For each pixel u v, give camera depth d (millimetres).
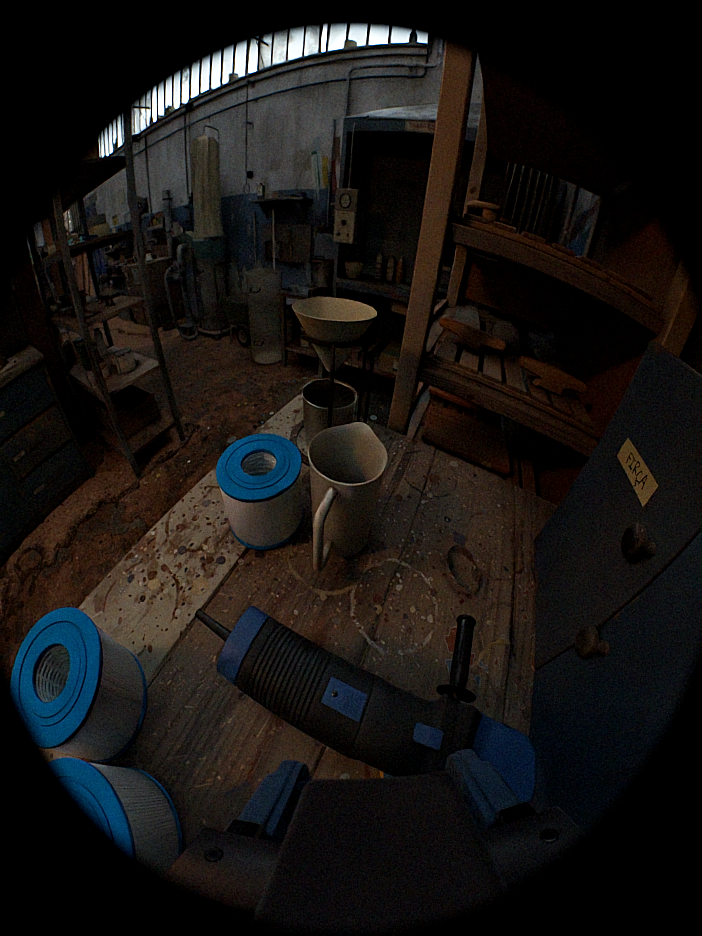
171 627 258
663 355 164
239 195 2490
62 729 113
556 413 468
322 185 2147
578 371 639
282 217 2479
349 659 265
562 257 332
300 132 1897
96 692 140
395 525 389
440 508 419
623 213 412
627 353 402
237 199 2527
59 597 945
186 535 338
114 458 1601
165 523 345
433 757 126
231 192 2498
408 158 1639
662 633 113
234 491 286
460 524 401
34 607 868
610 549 201
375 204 1954
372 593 317
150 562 303
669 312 251
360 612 301
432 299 439
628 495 193
